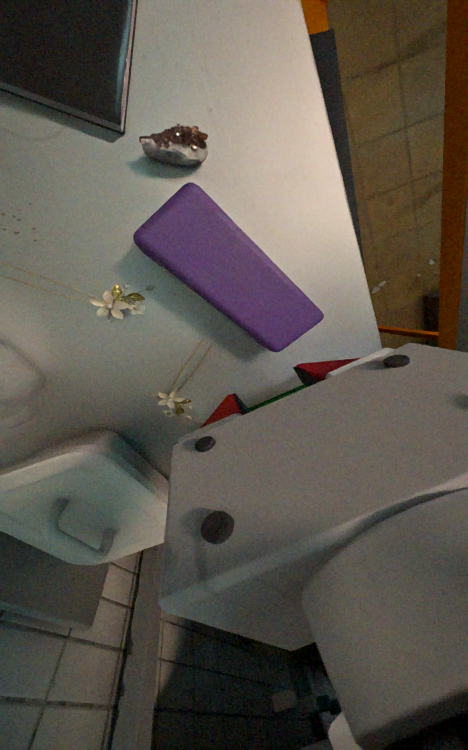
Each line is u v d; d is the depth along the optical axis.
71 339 0.208
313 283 0.222
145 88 0.147
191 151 0.154
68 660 0.270
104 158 0.159
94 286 0.192
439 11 0.724
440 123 0.855
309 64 0.154
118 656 0.317
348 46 0.726
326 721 0.689
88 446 0.192
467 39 0.168
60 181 0.160
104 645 0.310
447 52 0.179
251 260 0.173
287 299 0.191
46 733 0.225
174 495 0.055
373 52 0.741
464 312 0.259
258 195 0.183
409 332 0.832
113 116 0.144
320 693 0.759
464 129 0.191
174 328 0.219
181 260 0.165
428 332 0.779
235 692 0.456
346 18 0.698
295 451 0.052
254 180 0.178
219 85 0.152
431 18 0.728
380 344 0.267
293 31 0.147
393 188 0.926
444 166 0.214
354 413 0.055
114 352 0.220
